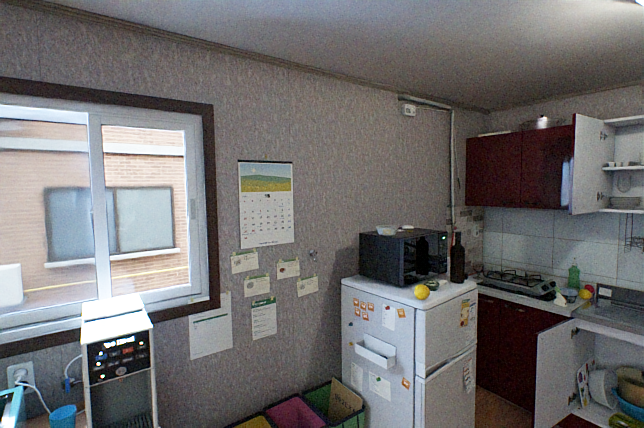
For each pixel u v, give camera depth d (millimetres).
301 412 1867
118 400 1125
